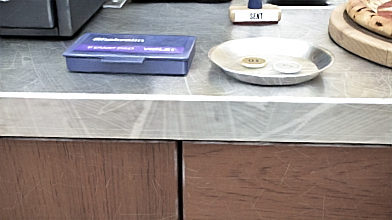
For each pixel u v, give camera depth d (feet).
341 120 1.393
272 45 1.711
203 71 1.569
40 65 1.623
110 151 1.502
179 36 1.701
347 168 1.484
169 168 1.515
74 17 1.887
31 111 1.431
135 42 1.641
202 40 1.868
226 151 1.483
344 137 1.413
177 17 2.175
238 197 1.542
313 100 1.377
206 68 1.594
